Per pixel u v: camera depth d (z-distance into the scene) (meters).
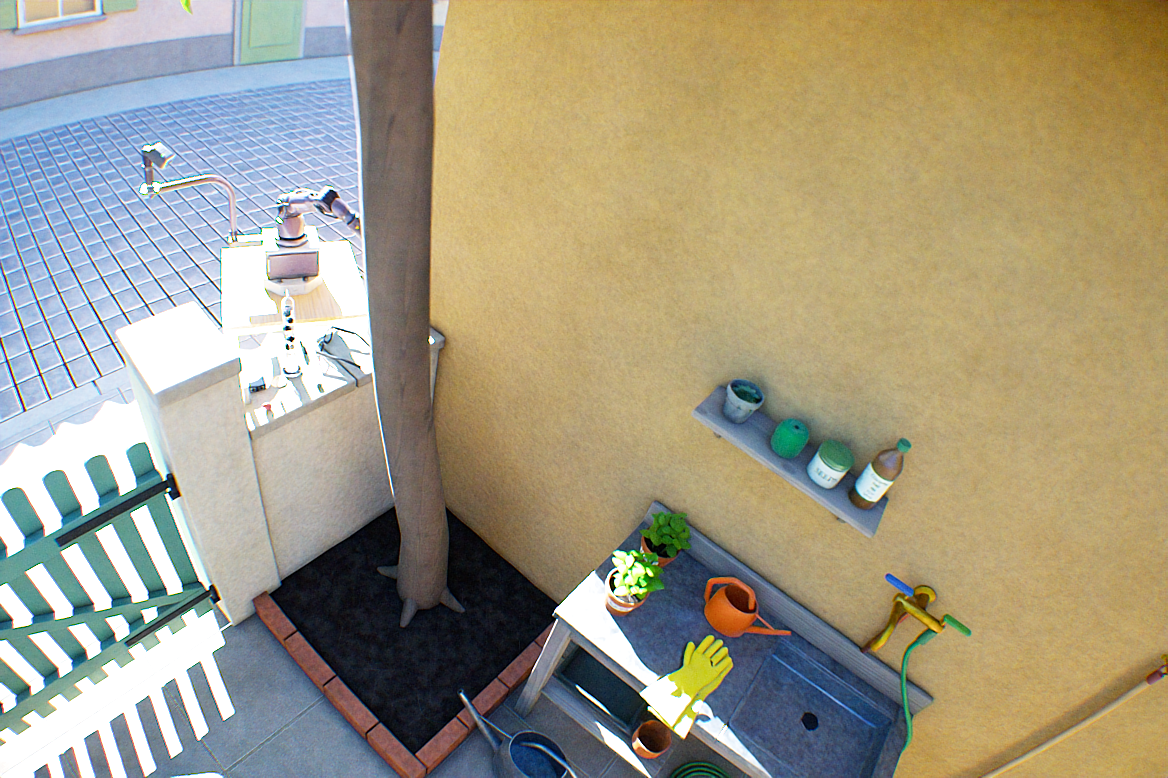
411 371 1.279
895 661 1.474
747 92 1.169
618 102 1.354
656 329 1.548
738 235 1.313
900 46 0.954
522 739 1.866
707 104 1.231
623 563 1.467
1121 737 1.093
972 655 1.317
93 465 1.216
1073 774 1.212
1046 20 0.777
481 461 2.260
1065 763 1.221
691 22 1.171
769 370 1.397
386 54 0.716
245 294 2.026
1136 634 1.017
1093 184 0.837
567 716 2.048
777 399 1.413
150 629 1.600
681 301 1.471
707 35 1.164
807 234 1.217
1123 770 1.106
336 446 1.946
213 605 1.965
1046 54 0.802
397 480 1.588
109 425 2.388
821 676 1.549
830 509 1.263
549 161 1.540
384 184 0.900
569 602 1.538
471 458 2.293
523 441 2.057
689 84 1.235
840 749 1.425
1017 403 1.066
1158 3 0.640
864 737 1.465
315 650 1.911
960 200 1.002
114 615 1.444
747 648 1.551
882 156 1.060
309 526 2.054
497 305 1.872
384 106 0.785
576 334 1.720
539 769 1.863
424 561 1.905
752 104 1.173
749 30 1.109
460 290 1.951
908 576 1.362
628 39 1.271
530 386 1.925
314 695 1.846
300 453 1.808
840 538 1.447
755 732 1.427
